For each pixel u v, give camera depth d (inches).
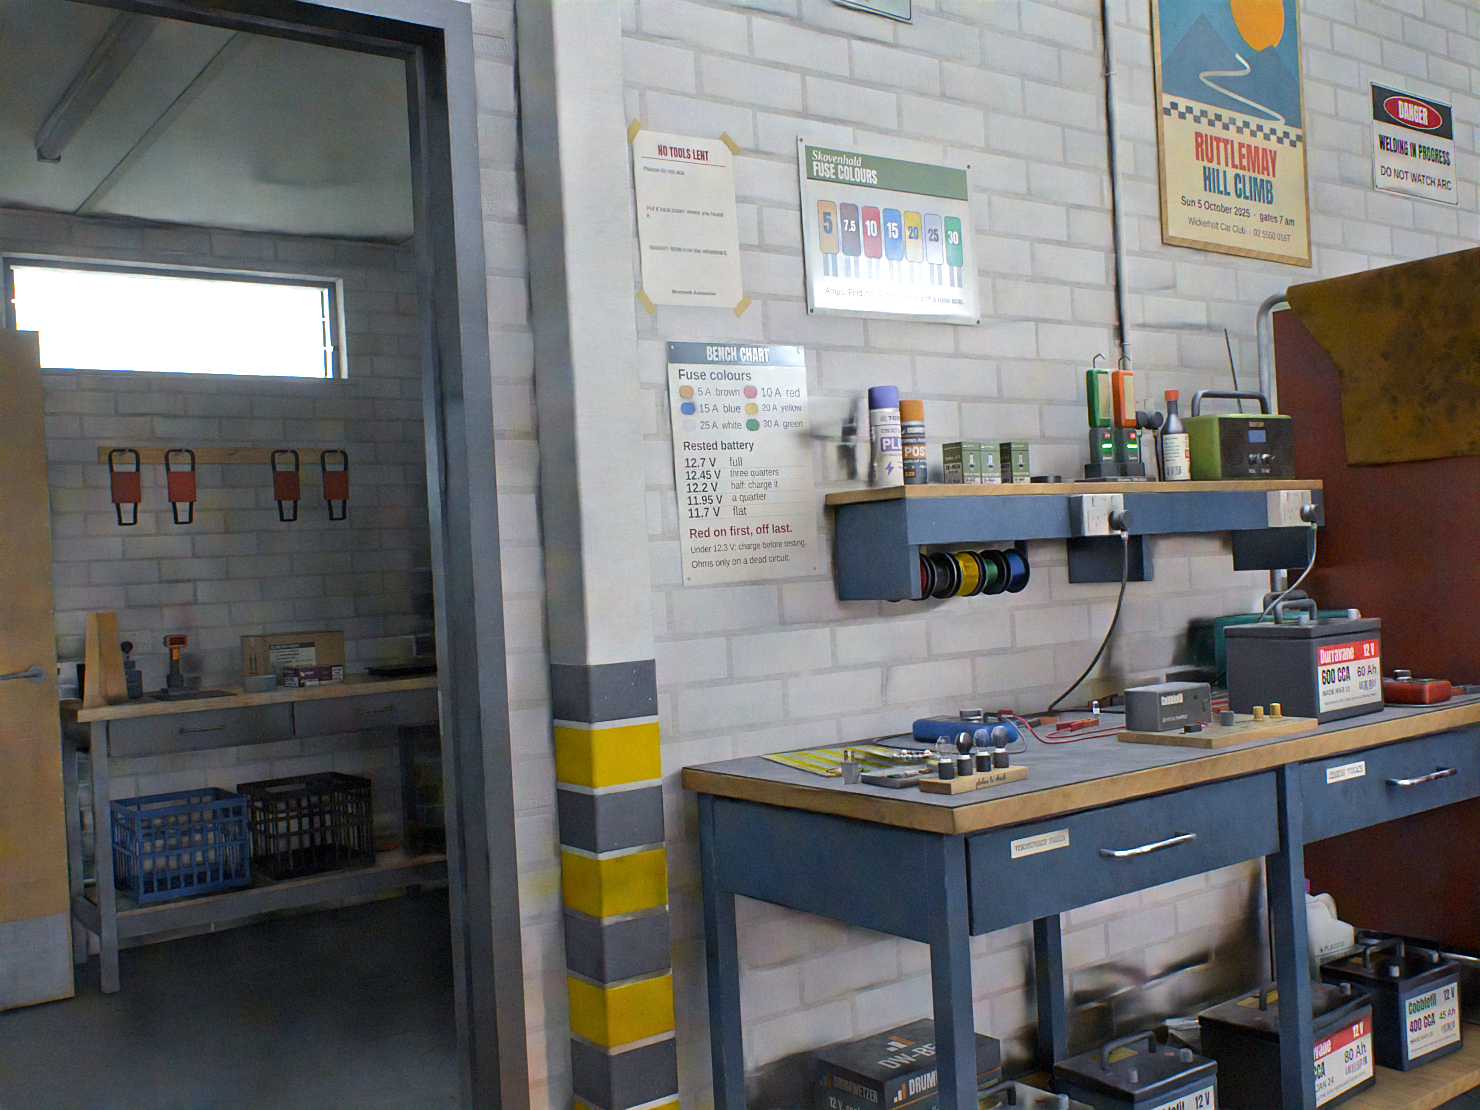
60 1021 164.74
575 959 88.46
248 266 210.73
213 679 205.83
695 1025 95.72
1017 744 96.75
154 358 206.60
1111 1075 91.78
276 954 190.05
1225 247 133.30
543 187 87.62
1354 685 101.20
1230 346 133.75
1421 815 123.10
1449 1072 107.13
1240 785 91.13
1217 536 131.63
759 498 100.12
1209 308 132.12
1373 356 123.35
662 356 95.86
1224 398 124.81
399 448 223.80
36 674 170.24
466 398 87.13
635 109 95.26
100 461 197.00
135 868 198.67
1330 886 130.29
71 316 200.17
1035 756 90.64
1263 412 127.49
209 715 183.70
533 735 89.20
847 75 106.55
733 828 91.04
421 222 89.79
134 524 196.73
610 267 87.54
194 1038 155.78
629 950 86.71
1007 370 115.70
